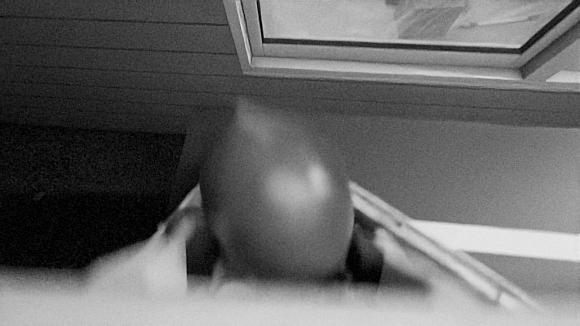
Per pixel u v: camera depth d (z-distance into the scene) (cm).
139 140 133.6
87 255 113.0
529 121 93.5
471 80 75.5
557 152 40.9
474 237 36.5
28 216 118.6
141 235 115.5
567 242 35.9
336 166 7.5
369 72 76.1
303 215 6.5
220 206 6.8
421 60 74.9
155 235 29.1
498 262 35.2
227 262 31.6
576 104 81.9
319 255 7.0
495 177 39.7
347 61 77.8
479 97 82.8
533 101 82.3
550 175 39.5
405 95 85.2
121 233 116.1
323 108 97.3
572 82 72.8
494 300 19.8
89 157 130.8
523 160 40.5
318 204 6.7
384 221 21.3
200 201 34.4
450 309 5.0
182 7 60.4
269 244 6.5
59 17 66.4
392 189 39.4
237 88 89.7
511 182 39.3
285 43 73.6
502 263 35.1
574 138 41.7
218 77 84.7
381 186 39.7
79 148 132.9
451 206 38.2
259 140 6.7
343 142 42.6
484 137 42.2
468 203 38.3
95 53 78.6
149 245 28.7
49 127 138.2
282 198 6.4
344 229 7.4
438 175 40.0
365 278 8.8
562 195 38.3
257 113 7.6
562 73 73.9
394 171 40.5
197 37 68.8
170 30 67.3
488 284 19.6
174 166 127.6
